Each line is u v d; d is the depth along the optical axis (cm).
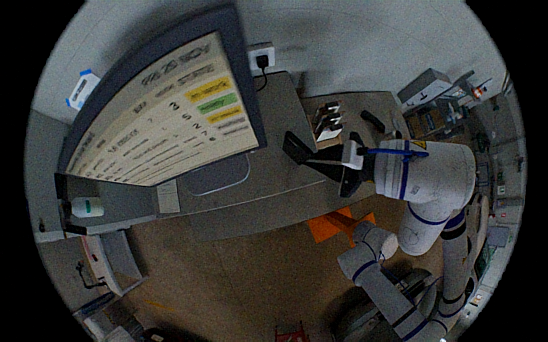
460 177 7.4
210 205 41.7
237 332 124.8
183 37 5.3
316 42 35.3
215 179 41.1
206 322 126.4
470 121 167.5
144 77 6.3
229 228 63.7
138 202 55.5
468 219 101.6
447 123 75.8
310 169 43.2
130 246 141.7
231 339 120.3
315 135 60.7
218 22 5.4
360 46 36.4
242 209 64.9
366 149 17.1
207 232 63.2
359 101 72.5
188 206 41.6
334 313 131.6
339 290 138.6
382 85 67.2
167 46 5.3
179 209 41.0
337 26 28.0
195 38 5.8
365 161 21.0
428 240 13.2
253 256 147.0
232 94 13.0
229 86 11.7
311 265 145.2
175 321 120.6
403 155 14.8
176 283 137.3
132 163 15.8
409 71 48.9
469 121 172.9
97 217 25.5
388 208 153.2
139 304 118.3
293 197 65.7
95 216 24.5
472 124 160.3
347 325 84.7
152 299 126.5
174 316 123.3
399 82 62.6
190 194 42.1
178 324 119.5
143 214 56.7
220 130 19.0
